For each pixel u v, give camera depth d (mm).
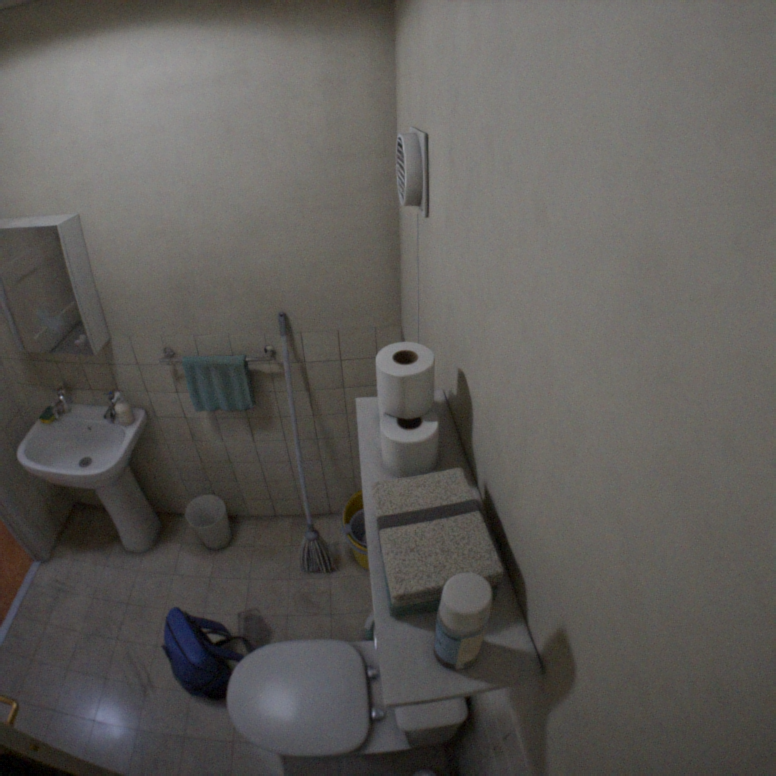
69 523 1689
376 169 1555
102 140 1385
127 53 1318
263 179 1510
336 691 863
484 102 565
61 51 1271
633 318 269
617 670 219
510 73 466
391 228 1623
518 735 378
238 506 1944
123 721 800
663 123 231
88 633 1127
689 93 206
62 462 1431
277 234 1572
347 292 1671
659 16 220
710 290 198
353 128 1505
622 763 167
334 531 1914
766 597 121
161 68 1353
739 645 124
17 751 277
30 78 1274
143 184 1452
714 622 147
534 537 419
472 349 687
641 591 220
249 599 1489
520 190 465
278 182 1521
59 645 1020
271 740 681
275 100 1442
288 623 1392
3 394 1512
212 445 1807
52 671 894
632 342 269
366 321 1717
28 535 1364
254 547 1780
